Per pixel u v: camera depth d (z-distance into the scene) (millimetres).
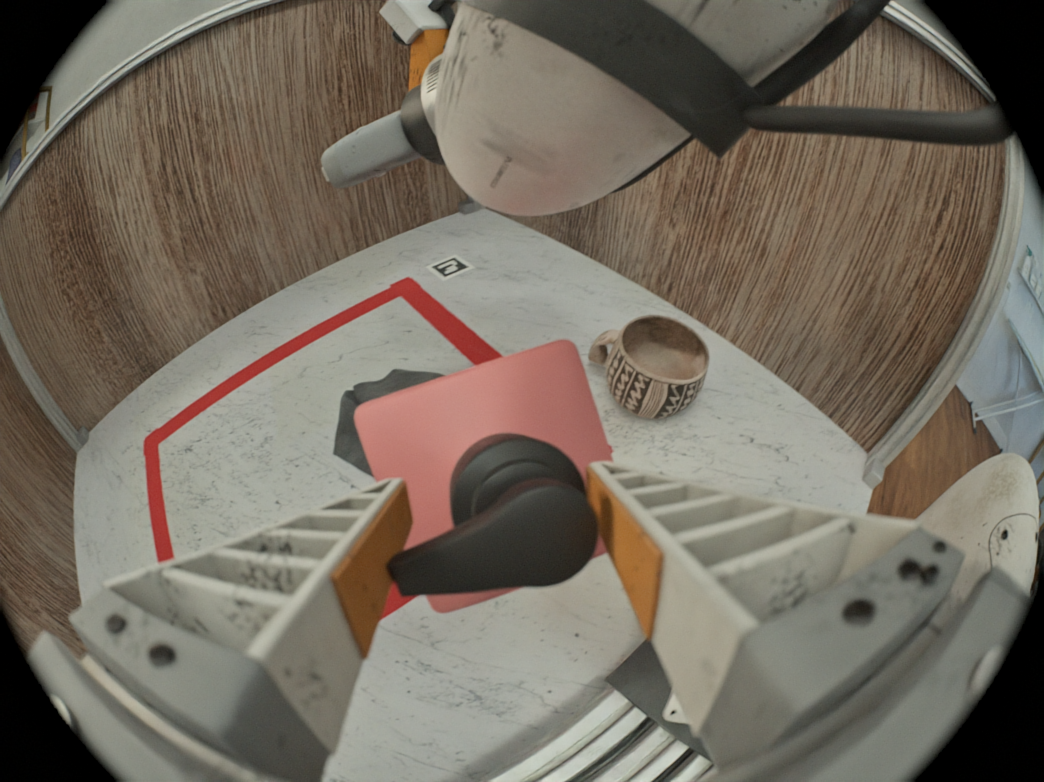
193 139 352
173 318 505
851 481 364
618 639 285
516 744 219
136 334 450
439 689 255
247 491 377
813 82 219
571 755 190
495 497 85
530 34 60
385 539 70
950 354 212
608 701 217
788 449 408
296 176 543
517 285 631
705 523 60
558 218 697
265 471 397
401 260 700
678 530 60
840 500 350
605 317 575
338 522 68
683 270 545
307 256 660
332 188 609
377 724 224
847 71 168
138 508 333
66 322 292
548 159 98
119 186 281
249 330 581
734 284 483
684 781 151
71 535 248
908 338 279
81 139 143
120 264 360
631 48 52
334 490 387
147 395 479
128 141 245
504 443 91
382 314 588
